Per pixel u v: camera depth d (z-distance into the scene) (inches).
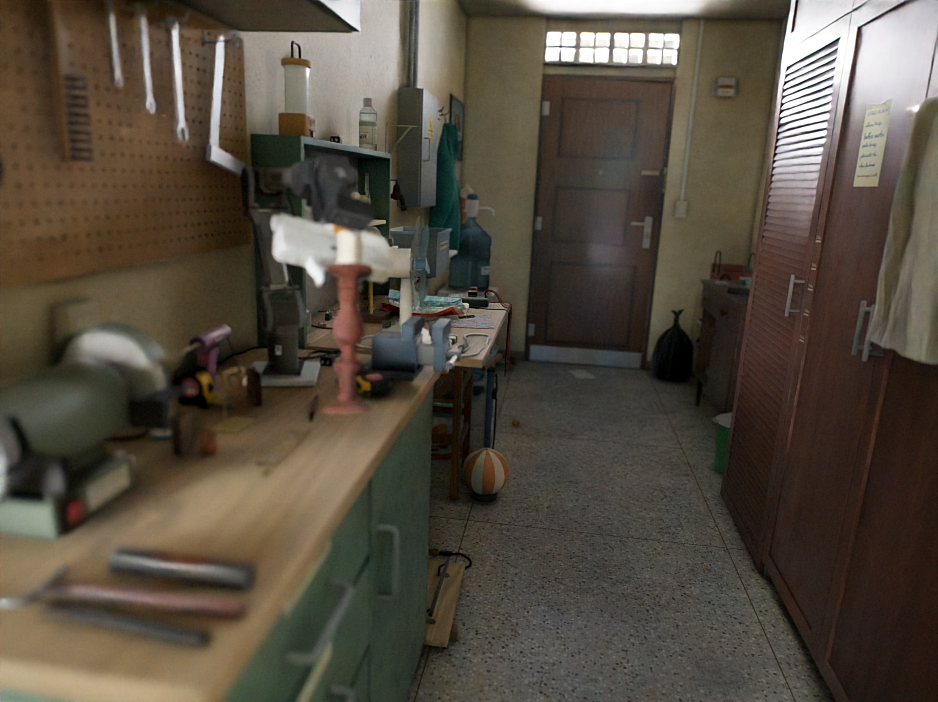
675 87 176.03
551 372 188.24
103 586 25.75
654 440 139.92
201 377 47.02
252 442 41.93
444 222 144.09
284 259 40.74
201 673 22.33
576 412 155.38
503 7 169.74
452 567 86.59
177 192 49.98
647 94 177.47
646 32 174.69
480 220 191.55
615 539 99.39
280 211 55.71
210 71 53.23
